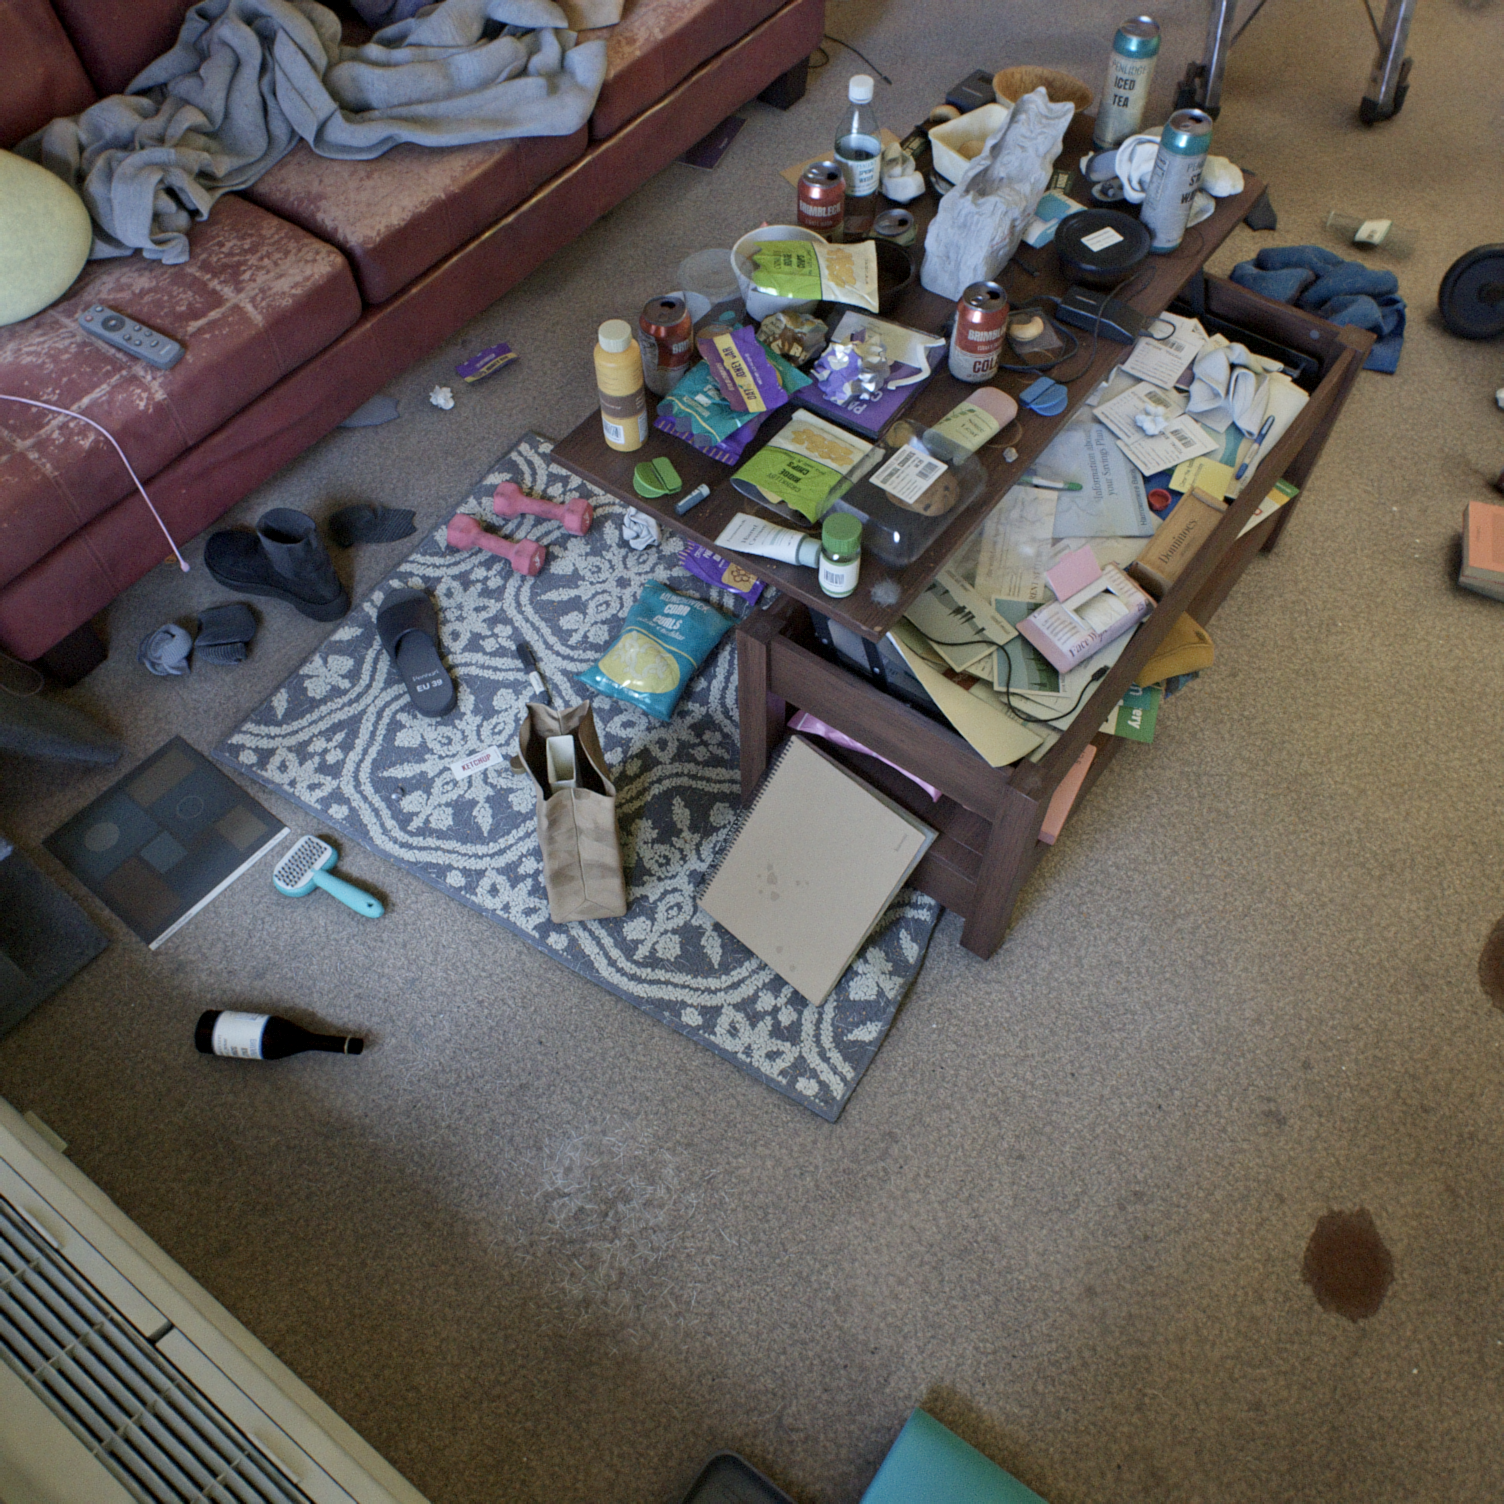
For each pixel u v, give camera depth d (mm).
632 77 2591
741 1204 1788
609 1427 1644
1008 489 1667
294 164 2343
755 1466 1619
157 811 2133
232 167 2308
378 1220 1784
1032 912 2017
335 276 2233
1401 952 1973
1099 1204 1782
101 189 2139
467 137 2348
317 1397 1580
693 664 2222
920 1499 1510
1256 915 2010
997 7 3409
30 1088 1890
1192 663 1990
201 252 2198
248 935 2015
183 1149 1839
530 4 2461
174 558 2426
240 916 2033
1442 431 2560
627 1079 1885
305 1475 1318
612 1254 1756
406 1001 1953
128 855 2090
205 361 2106
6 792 2160
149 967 1989
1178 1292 1720
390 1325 1712
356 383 2413
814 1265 1744
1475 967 1959
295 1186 1810
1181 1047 1899
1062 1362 1677
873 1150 1825
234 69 2315
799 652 1718
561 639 2307
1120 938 1992
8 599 2045
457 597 2361
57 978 1955
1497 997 1931
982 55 3290
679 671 2203
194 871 2072
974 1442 1629
